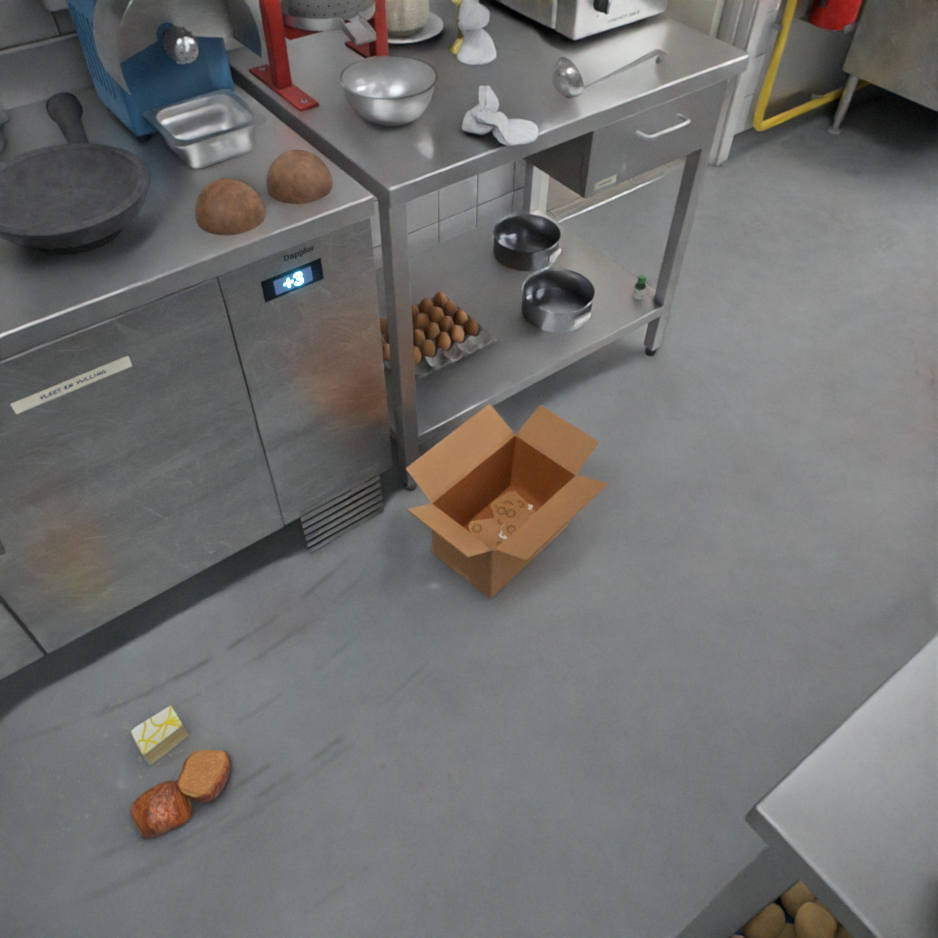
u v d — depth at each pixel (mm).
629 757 1674
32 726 1702
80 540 1504
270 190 1388
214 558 1775
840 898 692
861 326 2591
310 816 1591
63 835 1562
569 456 1928
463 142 1526
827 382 2419
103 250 1288
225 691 1758
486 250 2497
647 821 1592
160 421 1444
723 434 2275
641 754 1679
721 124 3110
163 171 1446
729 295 2688
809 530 2060
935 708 802
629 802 1615
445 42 1820
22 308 1191
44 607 1554
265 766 1653
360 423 1801
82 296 1211
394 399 1893
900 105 3594
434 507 1834
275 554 1993
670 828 1584
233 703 1741
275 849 1550
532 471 2028
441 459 1888
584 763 1665
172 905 1486
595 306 2324
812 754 771
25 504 1378
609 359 2474
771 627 1877
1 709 1726
